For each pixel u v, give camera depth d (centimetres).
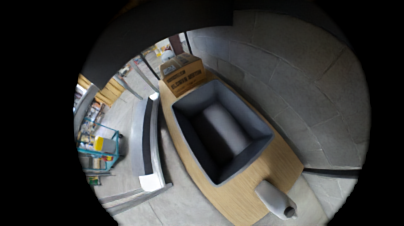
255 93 56.4
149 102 67.5
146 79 59.3
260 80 44.6
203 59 89.7
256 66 39.7
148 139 52.1
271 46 23.8
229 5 12.0
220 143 47.9
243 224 20.7
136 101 102.1
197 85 74.0
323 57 8.8
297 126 36.2
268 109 53.9
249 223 20.7
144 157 39.5
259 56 33.2
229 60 55.6
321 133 21.5
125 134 70.2
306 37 9.5
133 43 7.9
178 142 48.9
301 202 28.0
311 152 30.4
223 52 53.1
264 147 26.1
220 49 52.9
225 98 49.3
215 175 27.7
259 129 35.9
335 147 13.5
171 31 13.1
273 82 37.1
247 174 38.6
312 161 30.4
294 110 34.3
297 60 18.7
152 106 72.1
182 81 58.8
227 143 47.7
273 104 46.8
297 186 39.3
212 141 48.6
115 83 102.3
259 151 25.6
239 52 41.7
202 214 35.7
